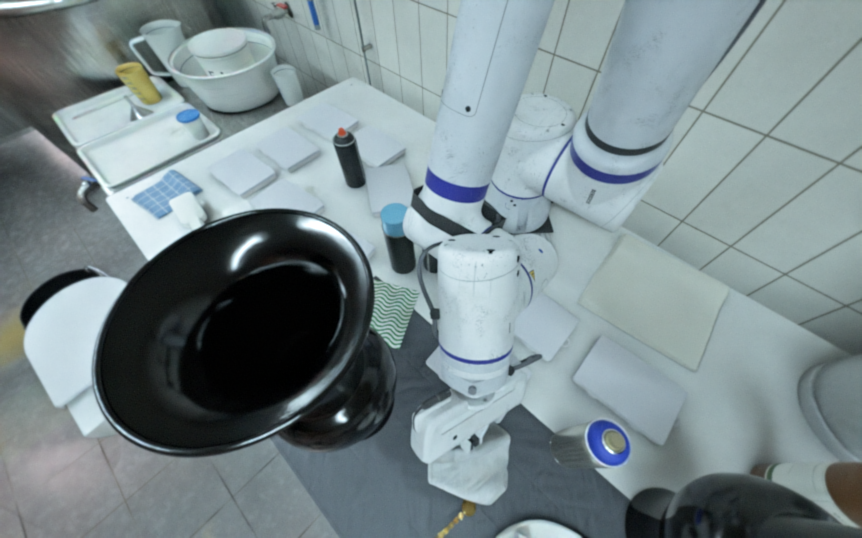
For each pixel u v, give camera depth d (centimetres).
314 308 37.9
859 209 59.0
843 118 53.5
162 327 27.9
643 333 72.4
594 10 67.6
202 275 30.8
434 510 56.0
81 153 109.4
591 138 52.8
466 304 35.6
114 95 130.6
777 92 56.8
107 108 127.2
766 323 74.1
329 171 102.5
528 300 42.5
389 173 98.6
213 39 121.0
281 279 34.2
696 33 33.4
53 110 134.1
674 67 37.0
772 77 56.1
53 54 118.9
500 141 41.1
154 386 24.7
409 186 95.6
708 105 64.5
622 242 84.6
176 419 23.1
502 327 37.2
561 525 54.8
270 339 40.0
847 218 60.8
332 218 92.0
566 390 66.5
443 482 57.3
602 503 56.3
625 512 55.6
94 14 117.2
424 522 55.1
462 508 55.7
